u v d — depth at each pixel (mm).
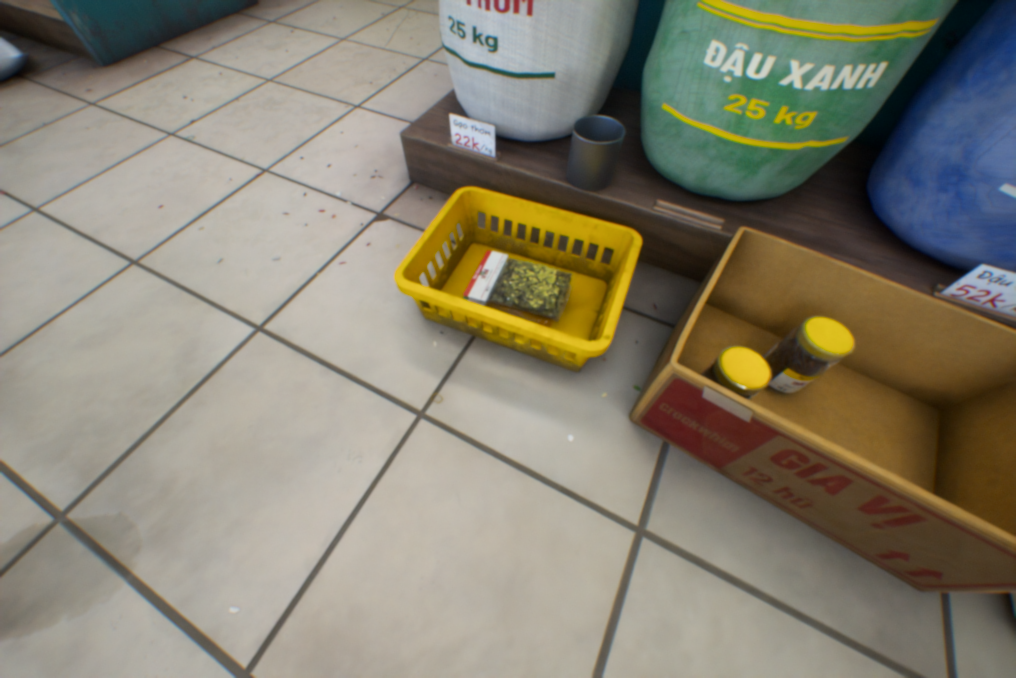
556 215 591
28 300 625
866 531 386
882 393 525
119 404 525
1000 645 382
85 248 690
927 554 360
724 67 445
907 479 464
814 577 414
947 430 484
